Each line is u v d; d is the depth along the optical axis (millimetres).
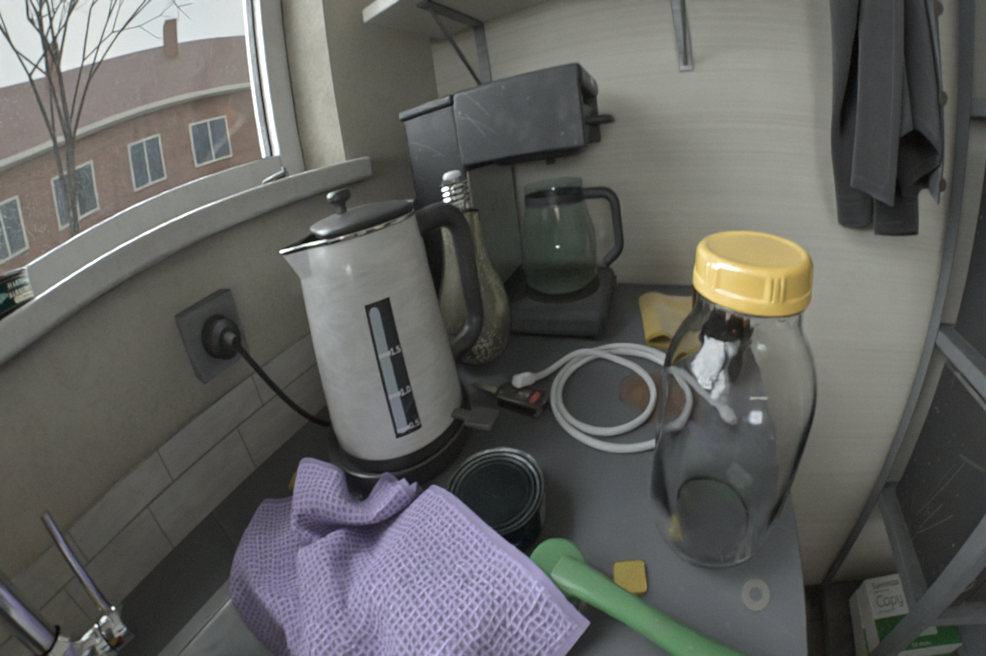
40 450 131
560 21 550
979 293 191
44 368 144
